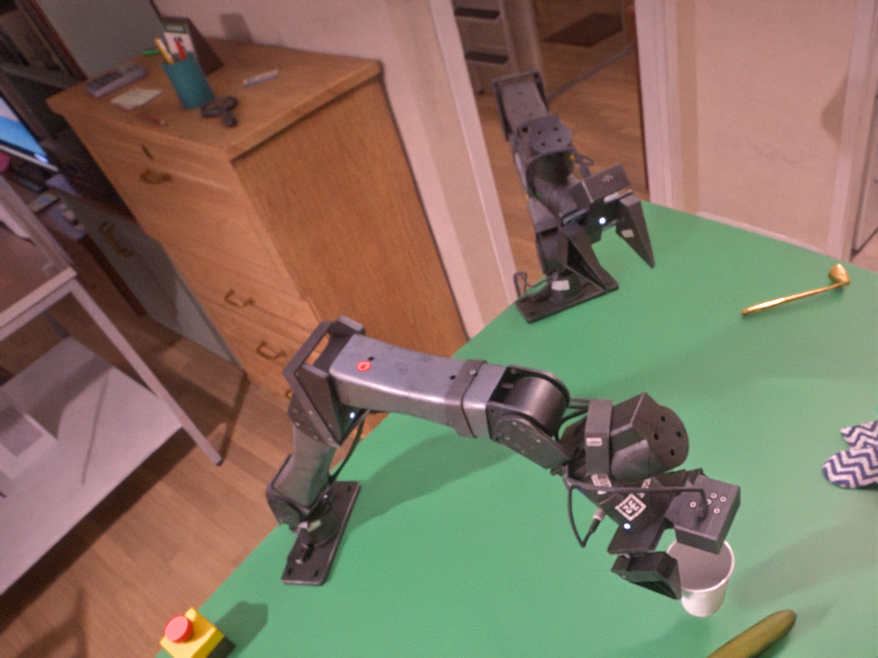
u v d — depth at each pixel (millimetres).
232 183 1321
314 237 1517
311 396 660
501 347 1212
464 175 1696
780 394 1110
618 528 761
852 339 1169
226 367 2627
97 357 2402
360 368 637
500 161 3295
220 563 2119
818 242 2579
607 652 901
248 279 1715
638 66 2538
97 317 1737
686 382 1136
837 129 2167
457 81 1506
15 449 2063
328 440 720
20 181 2662
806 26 1942
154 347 2759
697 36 2154
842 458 1025
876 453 1016
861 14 1819
